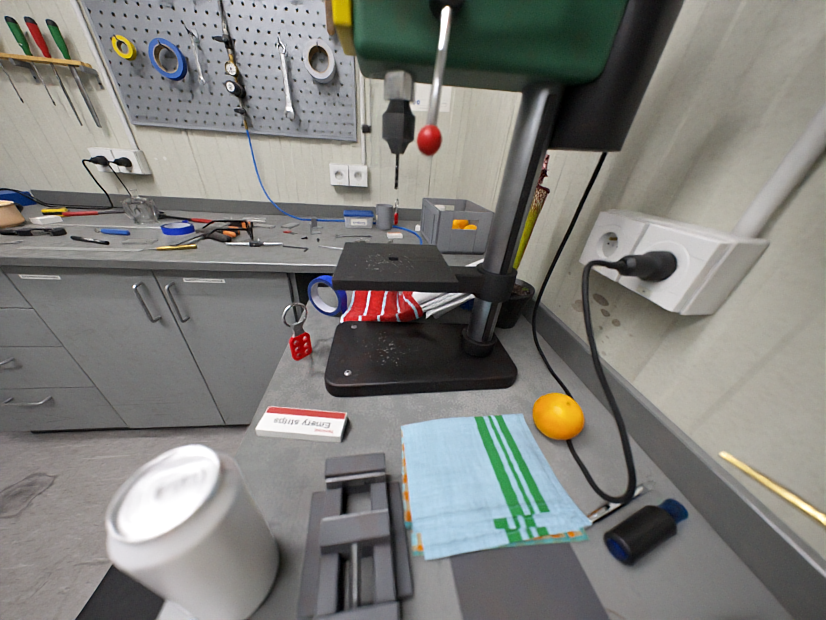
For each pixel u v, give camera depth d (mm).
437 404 438
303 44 1028
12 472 1086
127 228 1003
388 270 375
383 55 259
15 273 779
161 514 153
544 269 646
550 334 593
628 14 262
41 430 1221
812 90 253
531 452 364
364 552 259
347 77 1088
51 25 938
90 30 983
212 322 916
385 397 445
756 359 287
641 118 412
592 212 503
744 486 296
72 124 1117
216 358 999
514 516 297
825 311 244
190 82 1061
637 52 272
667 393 372
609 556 281
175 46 980
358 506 306
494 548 276
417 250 462
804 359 255
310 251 902
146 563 143
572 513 307
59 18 963
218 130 1146
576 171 545
